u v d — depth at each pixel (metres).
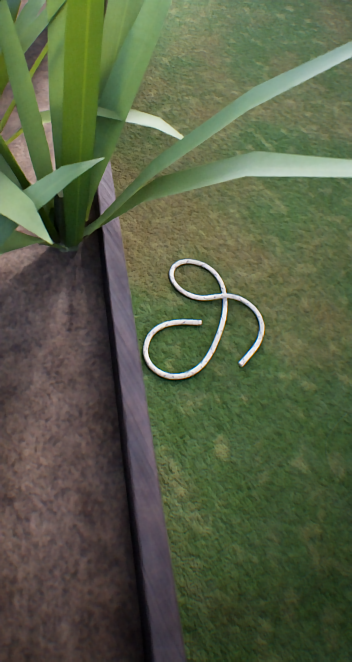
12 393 0.463
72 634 0.347
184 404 0.868
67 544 0.384
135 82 0.483
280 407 0.868
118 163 1.302
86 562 0.376
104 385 0.471
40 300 0.534
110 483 0.411
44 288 0.545
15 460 0.425
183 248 1.109
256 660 0.641
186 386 0.890
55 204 0.542
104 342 0.500
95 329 0.511
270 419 0.853
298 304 1.014
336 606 0.680
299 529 0.742
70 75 0.364
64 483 0.414
